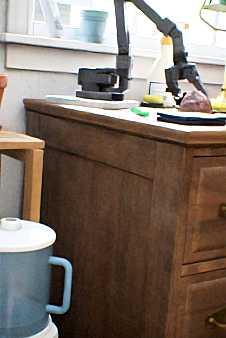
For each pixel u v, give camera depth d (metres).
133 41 1.590
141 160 0.953
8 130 1.221
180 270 0.907
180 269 0.907
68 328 1.197
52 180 1.236
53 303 1.251
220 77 1.702
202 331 0.964
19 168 1.368
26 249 0.877
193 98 1.070
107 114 1.018
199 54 1.751
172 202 0.888
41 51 1.329
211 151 0.897
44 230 0.957
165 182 0.901
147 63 1.525
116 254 1.035
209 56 1.778
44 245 0.902
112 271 1.048
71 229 1.173
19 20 1.278
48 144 1.236
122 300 1.023
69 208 1.177
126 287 1.011
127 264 1.006
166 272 0.907
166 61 1.390
